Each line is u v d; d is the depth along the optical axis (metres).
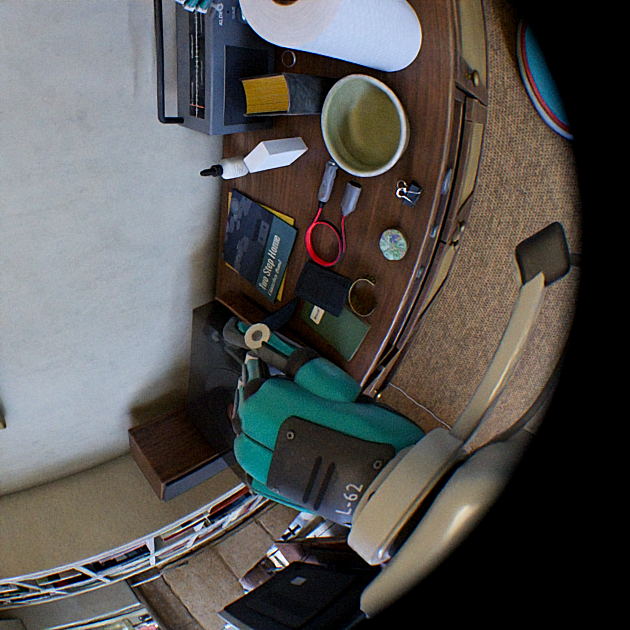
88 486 0.963
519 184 0.494
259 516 1.618
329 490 0.064
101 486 0.963
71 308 0.714
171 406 1.068
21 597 0.820
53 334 0.720
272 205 0.618
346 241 0.478
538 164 0.402
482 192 0.645
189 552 1.504
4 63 0.467
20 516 0.831
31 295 0.657
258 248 0.676
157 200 0.706
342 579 0.636
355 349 0.482
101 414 0.916
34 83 0.504
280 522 1.600
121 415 0.961
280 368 0.112
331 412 0.079
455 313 0.801
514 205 0.527
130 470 1.022
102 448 1.004
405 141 0.297
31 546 0.727
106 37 0.522
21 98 0.505
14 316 0.657
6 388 0.720
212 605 1.081
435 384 0.879
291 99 0.361
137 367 0.894
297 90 0.363
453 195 0.433
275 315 0.581
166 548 1.072
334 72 0.407
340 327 0.510
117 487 0.959
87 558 0.703
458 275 0.783
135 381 0.917
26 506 0.872
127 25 0.527
